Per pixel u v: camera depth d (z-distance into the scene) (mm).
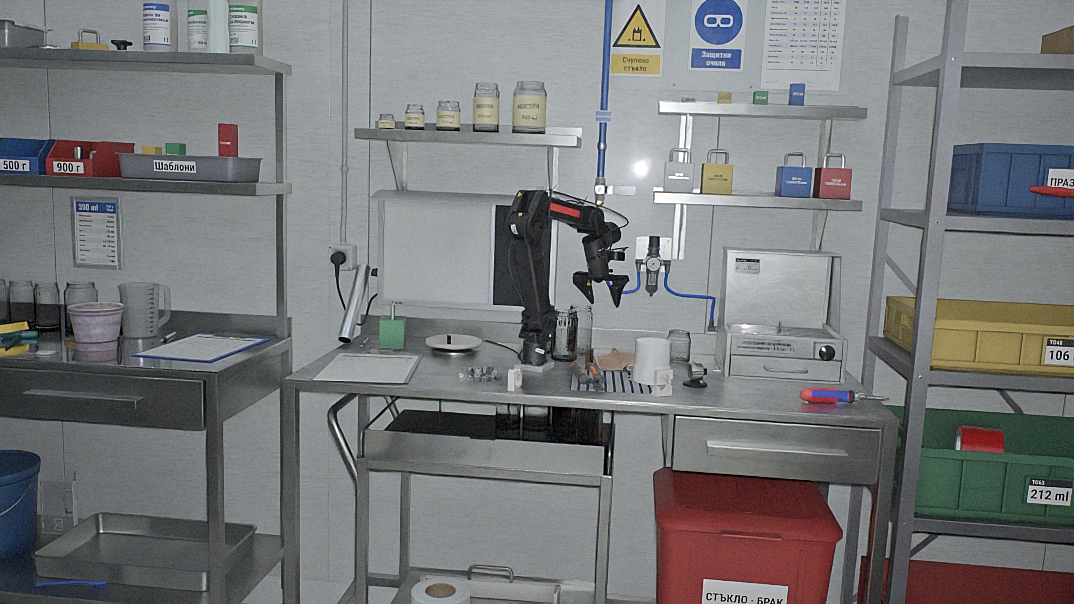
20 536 2557
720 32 2405
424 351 2419
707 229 2488
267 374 2550
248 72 2501
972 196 2125
